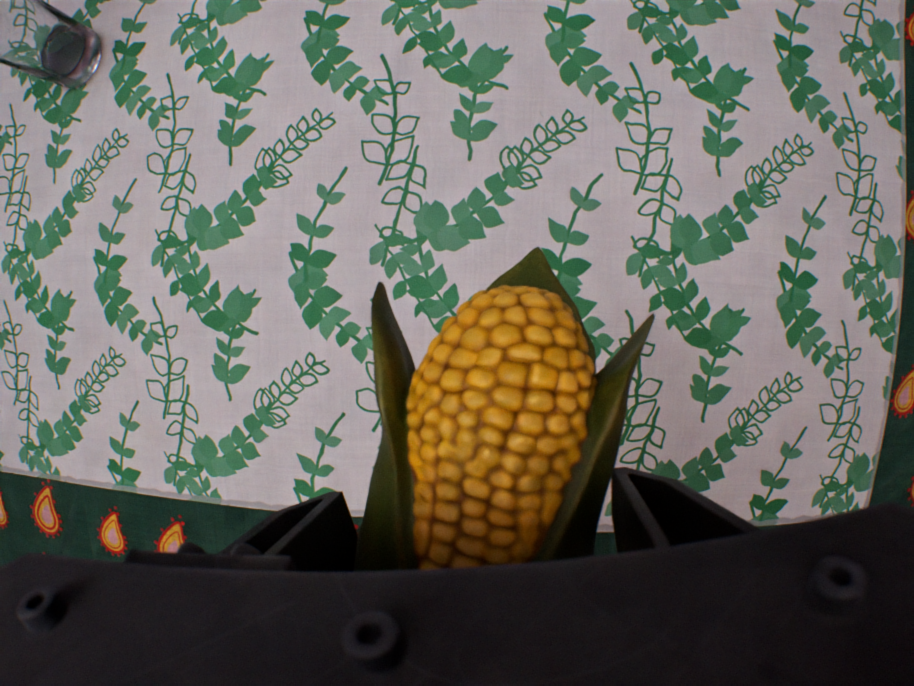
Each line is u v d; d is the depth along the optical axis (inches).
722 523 3.42
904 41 12.04
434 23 12.87
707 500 3.58
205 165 13.65
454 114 13.16
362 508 14.65
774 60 12.43
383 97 13.20
